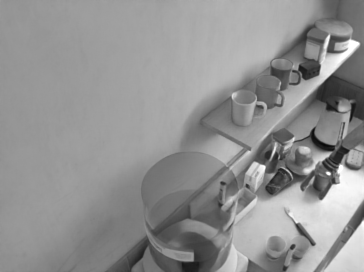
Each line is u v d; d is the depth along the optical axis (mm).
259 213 1688
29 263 1063
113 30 937
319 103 2218
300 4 1639
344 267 1445
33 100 849
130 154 1205
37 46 797
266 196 1754
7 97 794
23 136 870
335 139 1910
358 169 1853
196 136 1458
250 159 1879
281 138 1850
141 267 1436
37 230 1034
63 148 982
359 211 2048
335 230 1611
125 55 1005
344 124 1865
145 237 1495
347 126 1897
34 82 831
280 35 1620
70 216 1115
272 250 1551
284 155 1893
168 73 1172
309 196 1746
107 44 943
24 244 1017
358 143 1403
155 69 1119
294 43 1762
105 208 1227
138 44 1023
